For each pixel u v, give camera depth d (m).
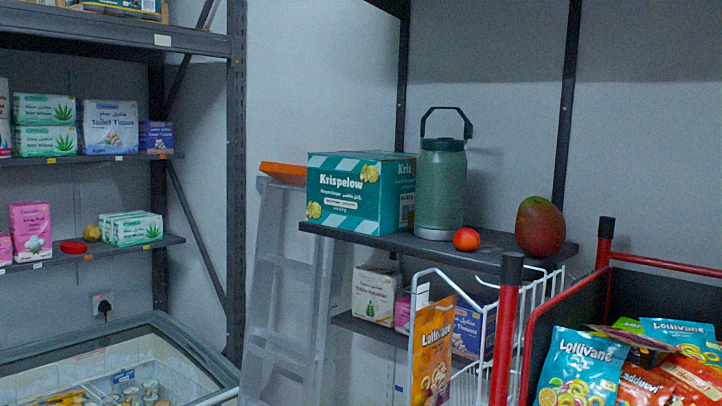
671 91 1.179
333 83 1.792
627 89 1.234
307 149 1.897
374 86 1.687
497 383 0.842
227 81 2.030
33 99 1.789
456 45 1.496
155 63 2.341
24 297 2.117
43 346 2.095
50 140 1.848
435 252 1.212
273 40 1.953
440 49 1.529
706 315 1.068
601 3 1.252
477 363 1.342
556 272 1.105
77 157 1.909
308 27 1.839
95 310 2.298
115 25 1.654
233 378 2.107
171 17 2.341
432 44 1.543
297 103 1.907
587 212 1.316
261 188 1.897
